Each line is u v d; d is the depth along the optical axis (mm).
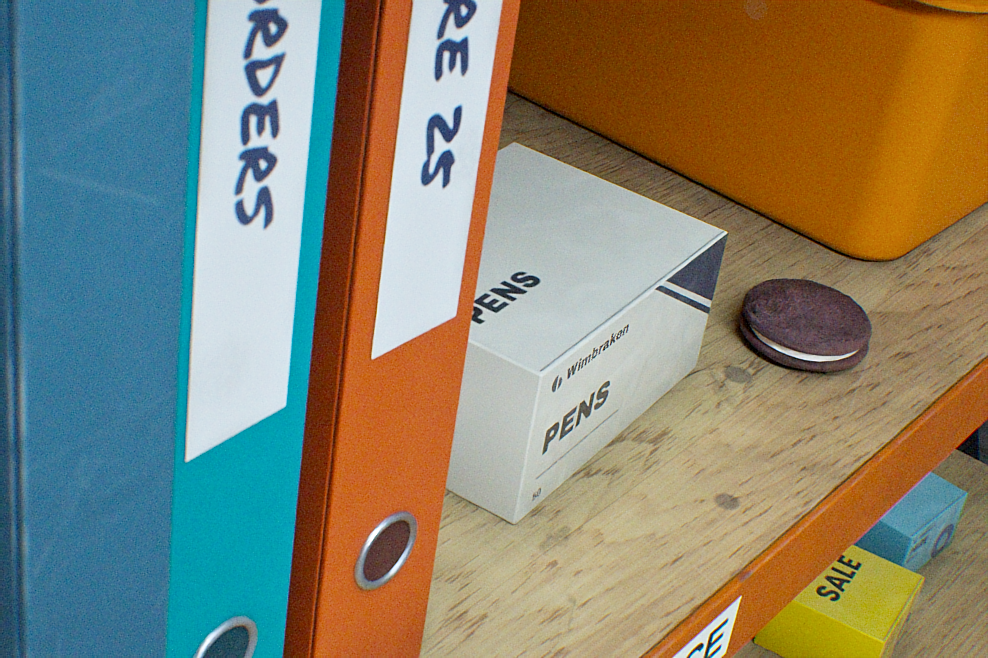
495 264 678
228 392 432
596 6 911
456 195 476
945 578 1274
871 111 822
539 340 635
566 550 646
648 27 893
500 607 614
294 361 450
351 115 437
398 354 490
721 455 711
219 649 482
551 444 651
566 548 647
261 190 407
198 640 471
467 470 656
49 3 253
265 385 443
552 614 615
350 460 495
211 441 435
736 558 655
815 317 772
